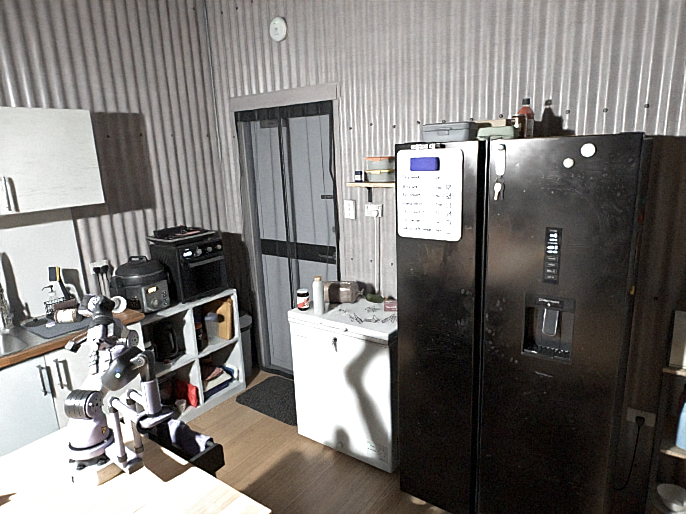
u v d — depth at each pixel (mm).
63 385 2300
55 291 2567
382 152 2706
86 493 1202
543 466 1836
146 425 928
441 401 2055
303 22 2853
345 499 2354
